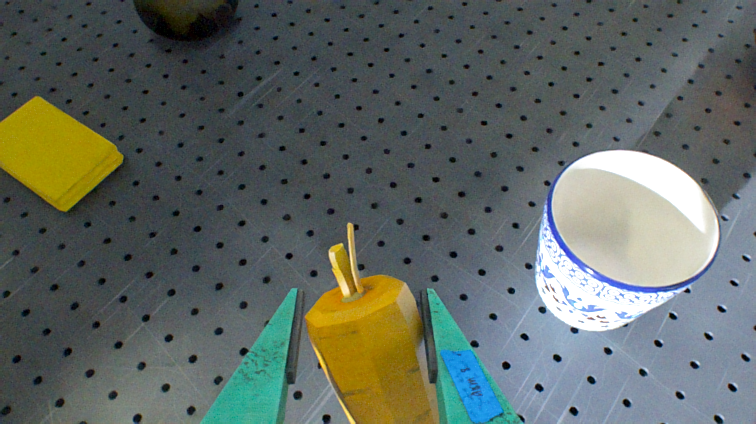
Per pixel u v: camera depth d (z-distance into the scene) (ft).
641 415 1.168
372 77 1.704
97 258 1.408
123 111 1.666
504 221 1.424
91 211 1.483
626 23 1.789
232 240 1.422
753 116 1.574
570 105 1.618
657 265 1.219
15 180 1.546
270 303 1.329
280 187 1.503
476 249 1.385
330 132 1.596
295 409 1.199
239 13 1.880
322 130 1.601
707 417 1.162
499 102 1.633
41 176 1.459
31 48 1.825
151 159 1.568
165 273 1.380
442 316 0.529
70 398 1.228
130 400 1.221
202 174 1.534
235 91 1.693
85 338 1.299
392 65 1.727
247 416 0.427
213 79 1.723
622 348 1.243
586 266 0.997
